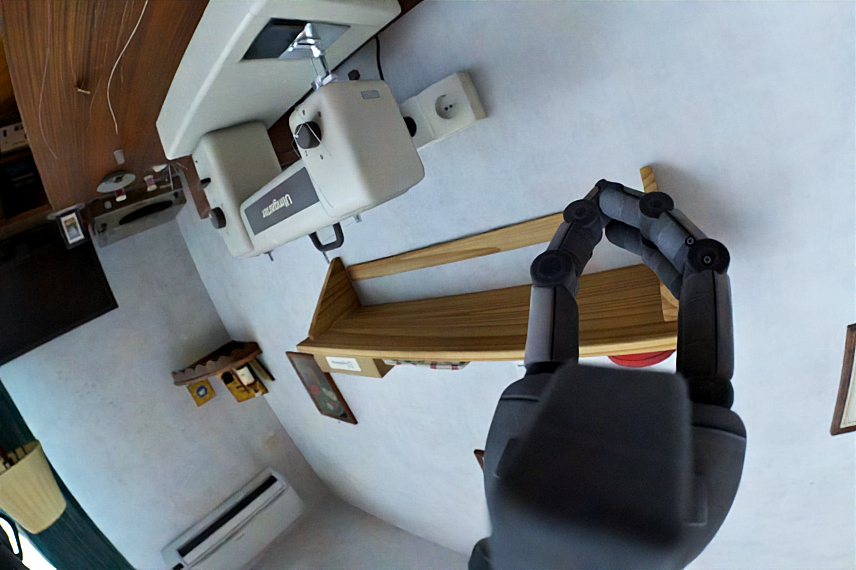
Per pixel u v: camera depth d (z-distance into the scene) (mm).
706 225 407
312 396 1312
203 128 445
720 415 61
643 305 379
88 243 1118
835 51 229
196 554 1080
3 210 756
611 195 126
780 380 374
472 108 522
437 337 554
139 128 476
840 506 288
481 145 576
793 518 363
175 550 1066
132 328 1367
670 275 113
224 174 474
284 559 1384
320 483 1849
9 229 782
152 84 387
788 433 370
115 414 1182
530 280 605
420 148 609
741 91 328
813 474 336
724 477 54
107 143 453
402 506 1309
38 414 907
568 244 132
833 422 305
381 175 320
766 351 384
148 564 983
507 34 486
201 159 487
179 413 1416
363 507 1630
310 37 350
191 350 1563
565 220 140
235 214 478
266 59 355
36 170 979
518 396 95
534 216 563
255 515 1387
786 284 349
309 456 1763
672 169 416
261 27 286
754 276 378
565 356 106
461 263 680
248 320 1462
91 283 1096
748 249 376
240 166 494
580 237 132
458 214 647
